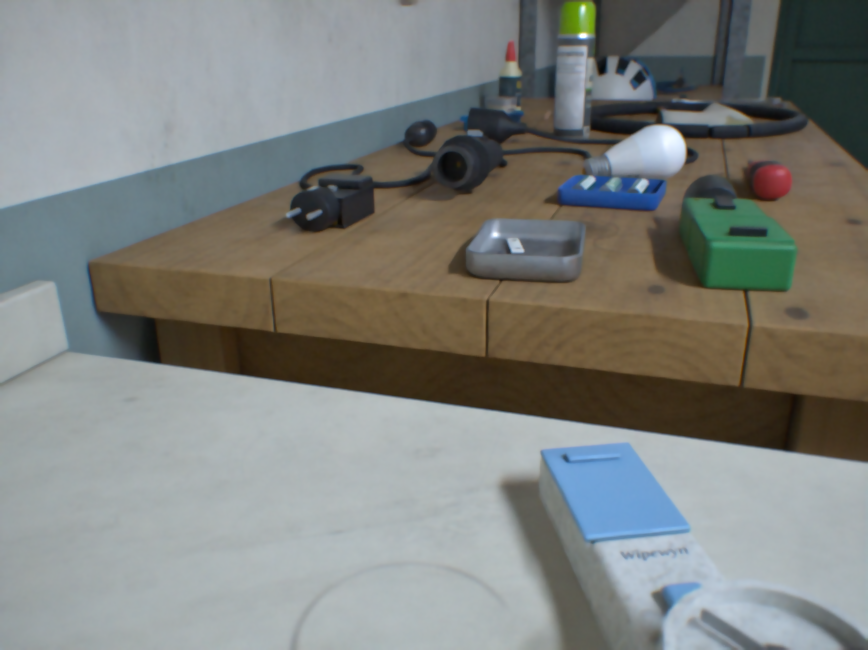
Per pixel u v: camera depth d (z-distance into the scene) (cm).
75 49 52.0
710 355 42.7
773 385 42.2
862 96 279.1
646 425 52.0
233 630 27.4
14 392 45.8
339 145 92.6
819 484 35.6
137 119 58.5
